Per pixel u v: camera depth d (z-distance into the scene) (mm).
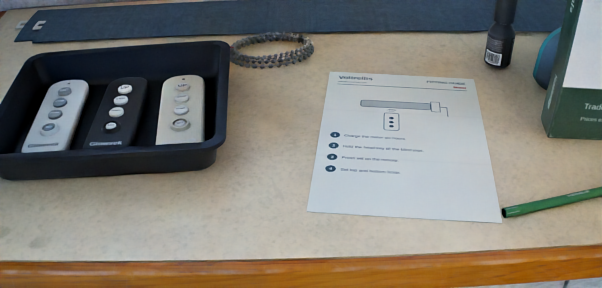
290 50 670
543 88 602
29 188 488
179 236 444
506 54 622
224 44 610
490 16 725
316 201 473
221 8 750
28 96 571
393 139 535
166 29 708
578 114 516
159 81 616
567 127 525
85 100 579
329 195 478
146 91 582
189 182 493
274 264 422
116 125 533
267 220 457
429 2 760
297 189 485
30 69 585
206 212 465
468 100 584
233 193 482
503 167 503
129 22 725
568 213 456
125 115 545
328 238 441
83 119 564
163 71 619
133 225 454
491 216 455
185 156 485
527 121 556
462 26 705
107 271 417
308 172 502
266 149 527
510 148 523
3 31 733
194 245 437
